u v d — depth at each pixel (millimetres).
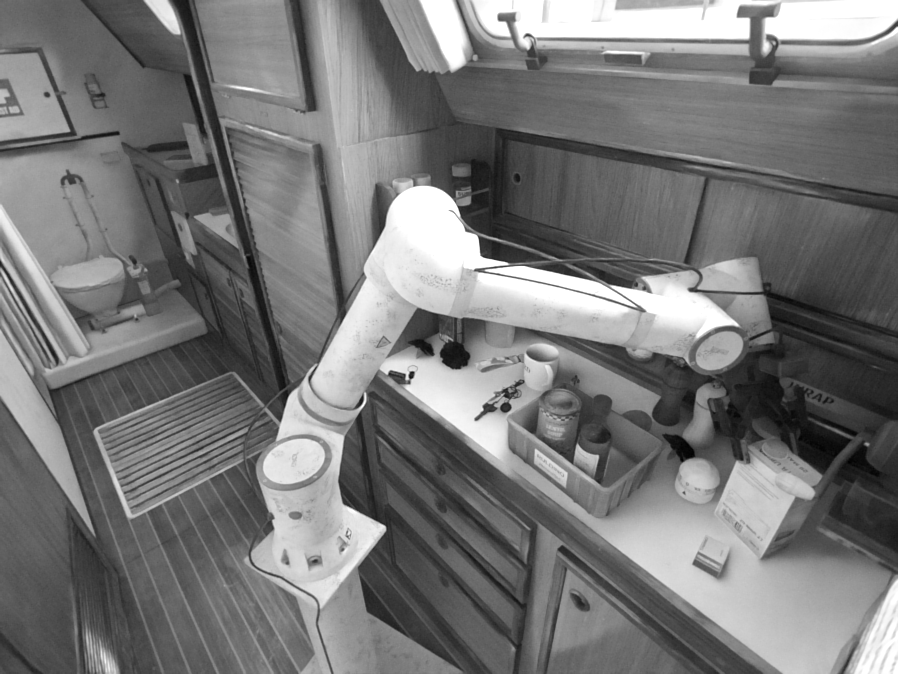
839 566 763
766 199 827
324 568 829
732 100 665
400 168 1052
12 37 2412
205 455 2256
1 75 2326
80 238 2922
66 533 1384
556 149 1085
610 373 1182
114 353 2779
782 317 840
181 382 2691
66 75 2594
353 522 896
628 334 645
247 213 1471
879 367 763
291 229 1266
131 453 2268
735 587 740
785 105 624
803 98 603
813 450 898
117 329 2942
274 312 1632
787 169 691
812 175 673
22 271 2090
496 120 1042
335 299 1208
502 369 1207
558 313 619
